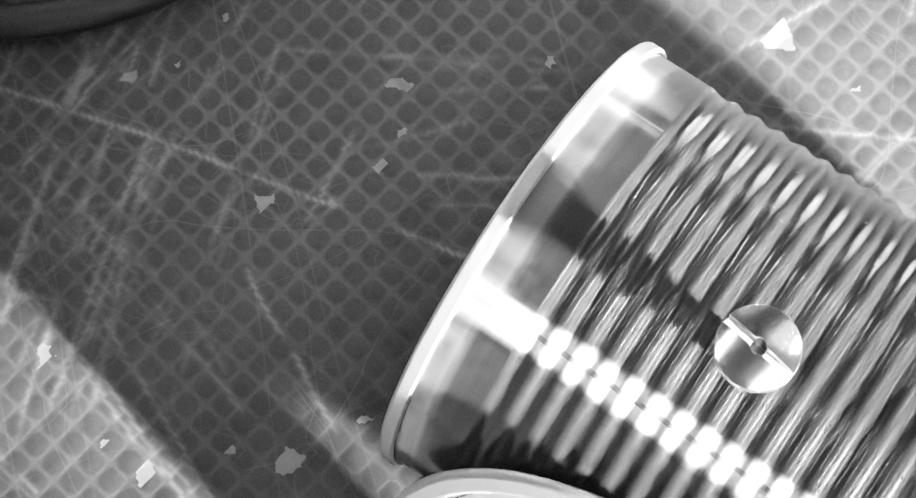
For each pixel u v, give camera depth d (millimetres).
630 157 382
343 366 459
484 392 383
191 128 471
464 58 474
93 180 469
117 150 471
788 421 369
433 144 470
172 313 462
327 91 473
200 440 456
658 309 374
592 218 378
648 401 373
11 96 474
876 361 371
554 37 475
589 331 375
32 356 460
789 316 373
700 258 376
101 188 469
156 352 460
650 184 381
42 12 470
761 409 370
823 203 387
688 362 372
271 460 454
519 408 381
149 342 461
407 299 462
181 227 466
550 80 473
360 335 460
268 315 462
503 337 379
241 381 458
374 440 455
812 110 470
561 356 377
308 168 469
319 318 461
